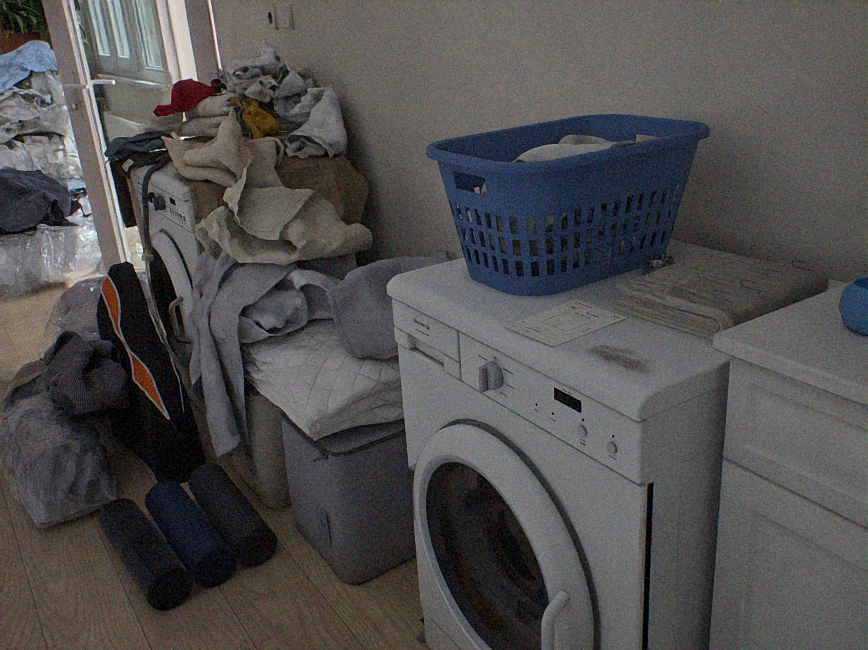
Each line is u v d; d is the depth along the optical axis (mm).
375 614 1870
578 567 1150
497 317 1219
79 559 2135
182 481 2445
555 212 1219
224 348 2086
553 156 1310
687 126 1395
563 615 1157
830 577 952
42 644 1856
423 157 2311
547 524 1157
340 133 2501
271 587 1981
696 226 1550
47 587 2040
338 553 1947
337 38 2559
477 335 1221
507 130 1449
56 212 4541
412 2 2159
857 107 1236
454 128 2144
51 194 4425
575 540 1179
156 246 2528
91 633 1877
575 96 1734
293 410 1882
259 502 2323
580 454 1100
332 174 2462
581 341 1117
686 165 1340
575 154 1315
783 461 967
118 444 2693
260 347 2066
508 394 1202
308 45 2743
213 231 2000
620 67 1608
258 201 2049
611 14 1593
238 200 1987
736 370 987
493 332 1192
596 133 1539
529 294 1294
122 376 2448
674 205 1367
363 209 2558
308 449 1936
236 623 1874
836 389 862
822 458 918
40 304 4077
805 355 913
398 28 2248
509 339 1163
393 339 1856
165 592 1911
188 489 2411
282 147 2328
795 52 1296
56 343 2519
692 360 1039
